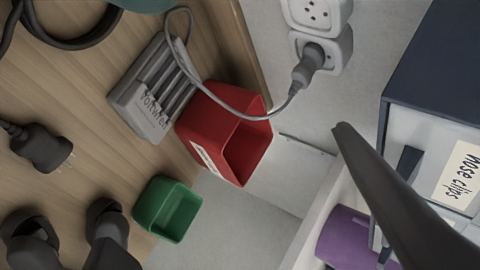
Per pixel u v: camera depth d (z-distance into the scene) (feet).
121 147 1.543
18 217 1.218
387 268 1.988
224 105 1.393
